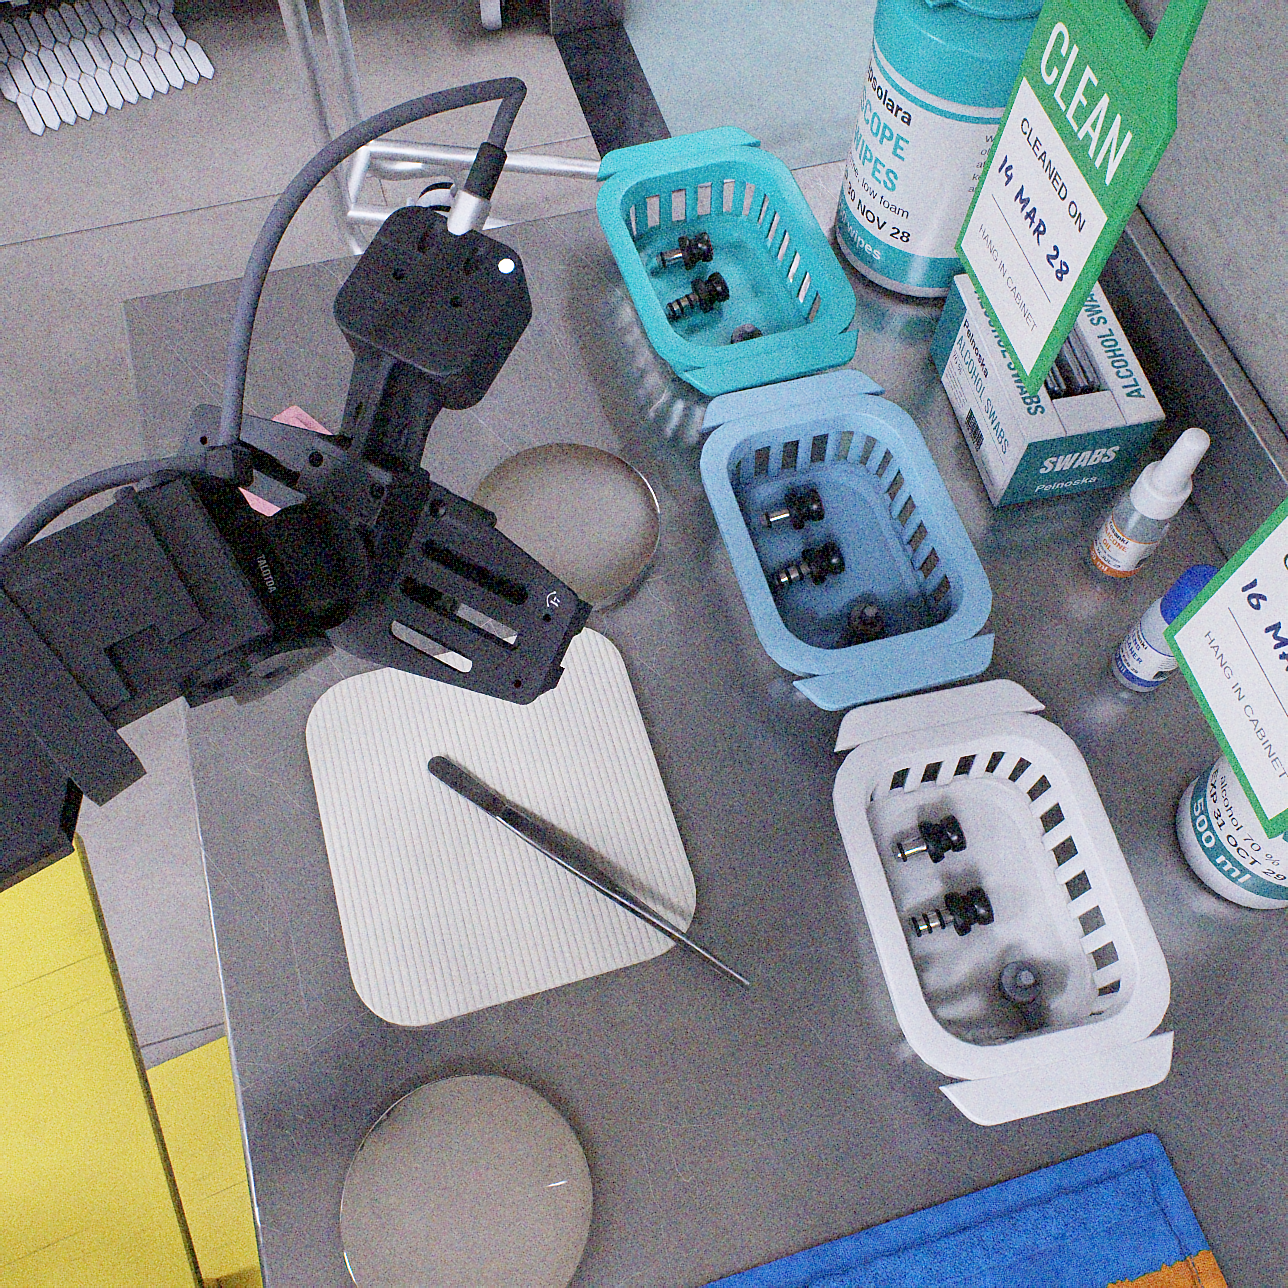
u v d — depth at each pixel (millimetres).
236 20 2088
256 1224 507
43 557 299
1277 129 575
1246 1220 519
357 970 549
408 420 388
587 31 2100
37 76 2002
